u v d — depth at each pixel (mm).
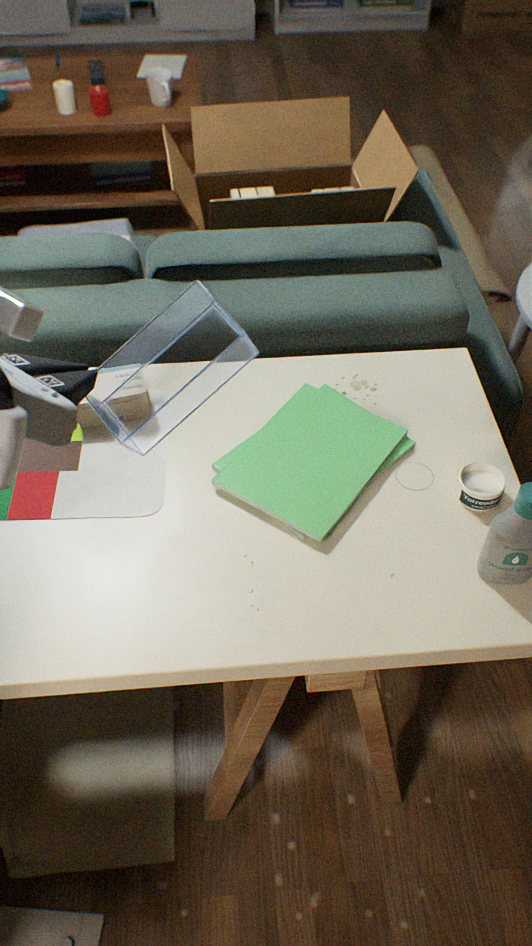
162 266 1296
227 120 1769
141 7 4063
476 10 3994
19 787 1491
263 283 1305
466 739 1593
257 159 1810
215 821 1485
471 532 998
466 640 896
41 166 2847
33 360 692
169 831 1465
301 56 3870
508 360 1466
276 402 1152
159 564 962
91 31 3903
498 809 1503
